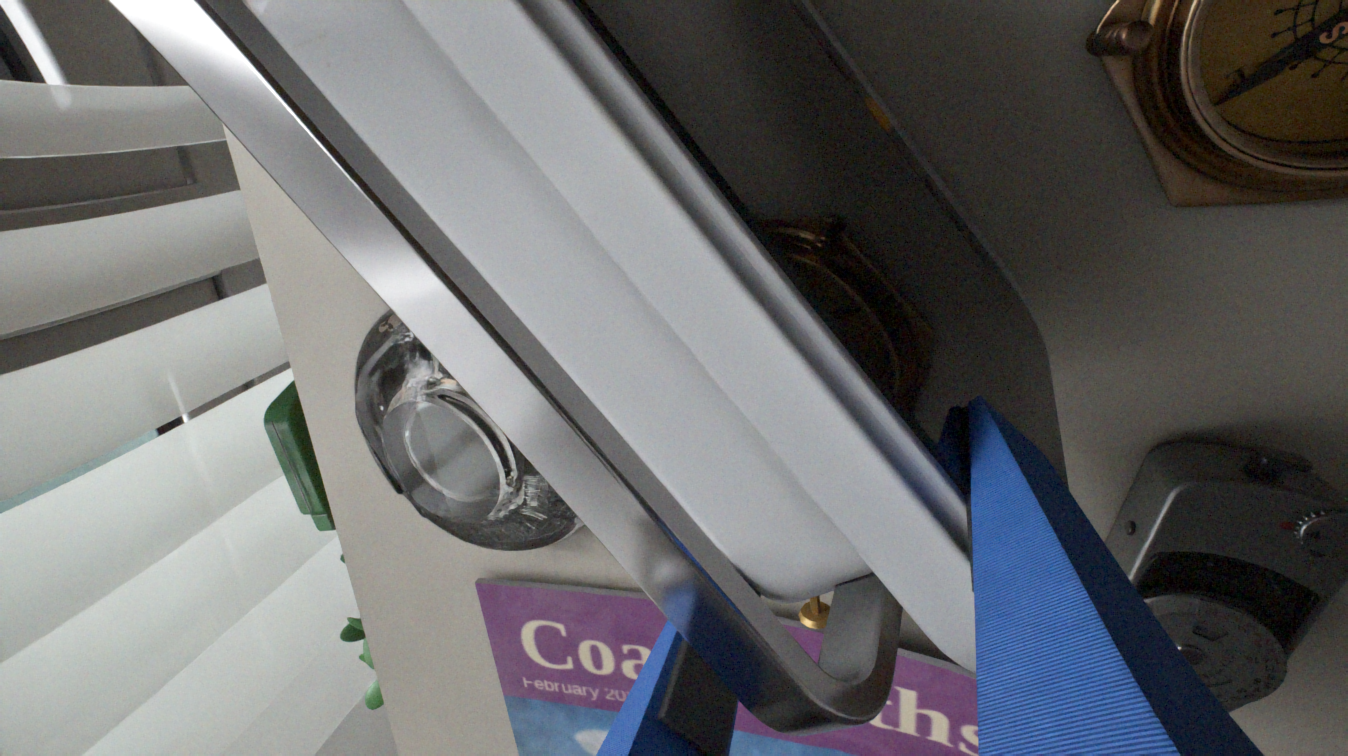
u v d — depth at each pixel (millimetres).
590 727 298
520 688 301
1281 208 166
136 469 477
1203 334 181
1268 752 221
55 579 401
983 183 181
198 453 506
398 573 306
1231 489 171
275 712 580
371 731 661
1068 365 193
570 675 289
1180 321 181
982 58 171
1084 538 74
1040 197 179
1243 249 171
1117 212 175
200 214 506
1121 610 63
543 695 298
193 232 482
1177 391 188
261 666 536
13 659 433
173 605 481
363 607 322
